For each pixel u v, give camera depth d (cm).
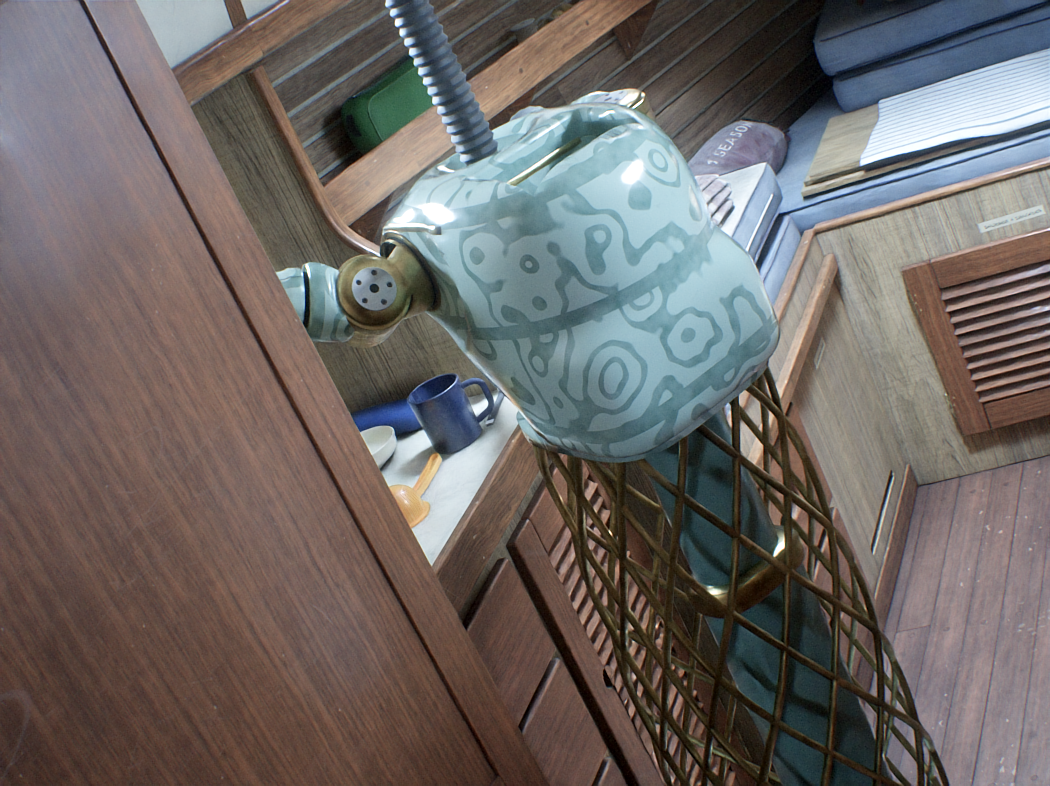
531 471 239.2
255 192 263.5
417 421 264.9
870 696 195.7
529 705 229.4
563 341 174.2
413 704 151.9
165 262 136.5
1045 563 317.3
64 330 124.5
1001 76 344.3
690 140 376.4
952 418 352.5
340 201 288.9
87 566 120.9
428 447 258.7
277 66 307.9
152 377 132.0
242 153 260.9
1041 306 333.1
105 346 128.1
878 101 370.9
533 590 236.6
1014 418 346.1
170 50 243.5
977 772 274.7
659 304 173.2
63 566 118.8
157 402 131.8
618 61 365.7
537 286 172.3
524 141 182.4
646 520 270.3
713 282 176.5
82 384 124.9
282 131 256.3
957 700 294.0
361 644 147.4
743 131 359.4
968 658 303.0
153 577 126.7
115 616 122.2
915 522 351.3
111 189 132.7
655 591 214.9
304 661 140.0
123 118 135.8
